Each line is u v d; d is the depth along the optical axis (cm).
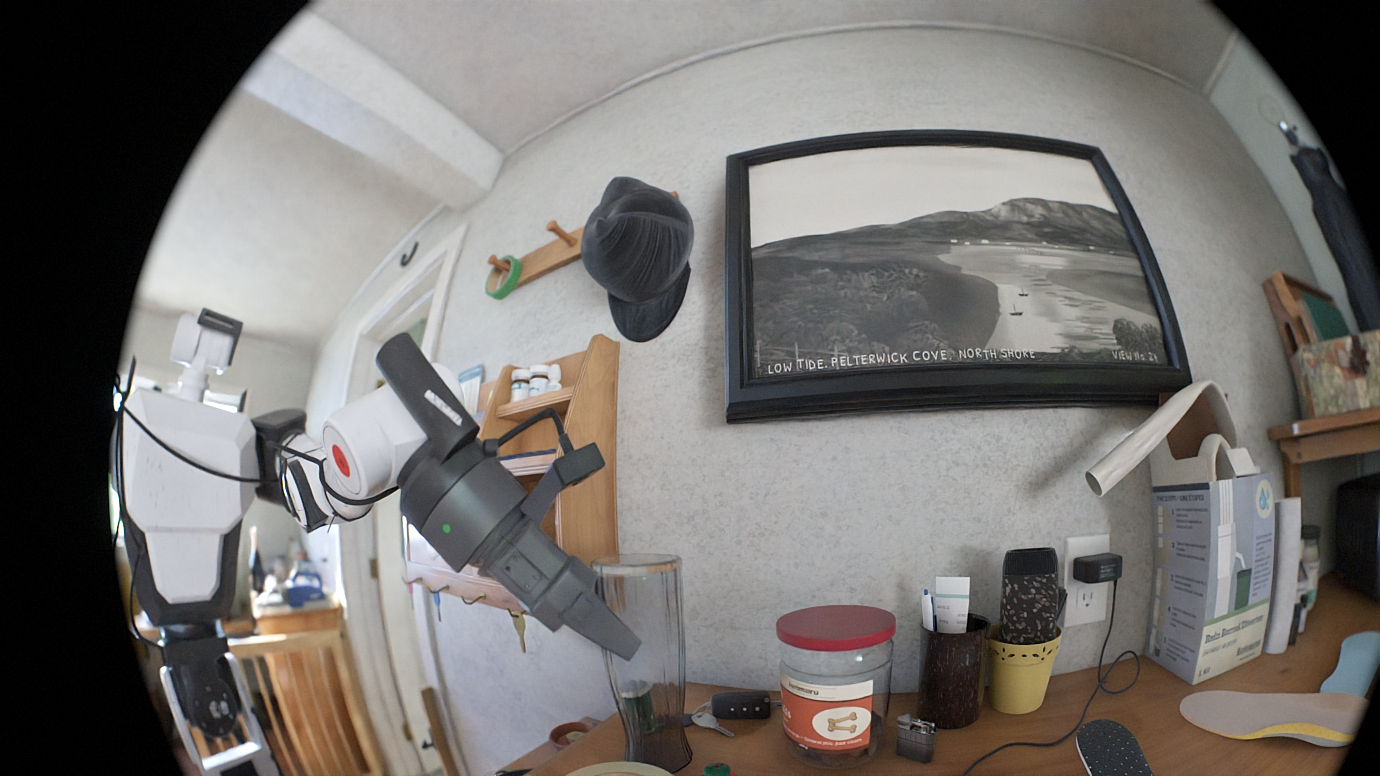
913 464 44.0
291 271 72.3
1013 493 40.4
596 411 50.8
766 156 45.7
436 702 66.7
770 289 45.3
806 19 49.7
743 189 46.0
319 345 138.5
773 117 53.3
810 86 52.0
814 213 44.4
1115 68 31.2
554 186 67.8
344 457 16.0
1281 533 16.5
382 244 93.0
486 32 34.7
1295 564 13.9
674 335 54.0
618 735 33.9
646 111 62.9
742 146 54.3
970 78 43.1
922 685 34.5
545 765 26.4
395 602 113.0
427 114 47.1
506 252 69.7
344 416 15.5
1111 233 32.6
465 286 73.8
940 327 39.6
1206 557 22.4
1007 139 35.8
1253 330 26.3
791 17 49.2
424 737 106.2
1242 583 19.2
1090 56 33.3
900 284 41.0
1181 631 24.9
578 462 29.7
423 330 150.0
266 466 25.9
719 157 55.4
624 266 46.6
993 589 40.2
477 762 63.8
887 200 41.8
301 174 37.3
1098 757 18.7
